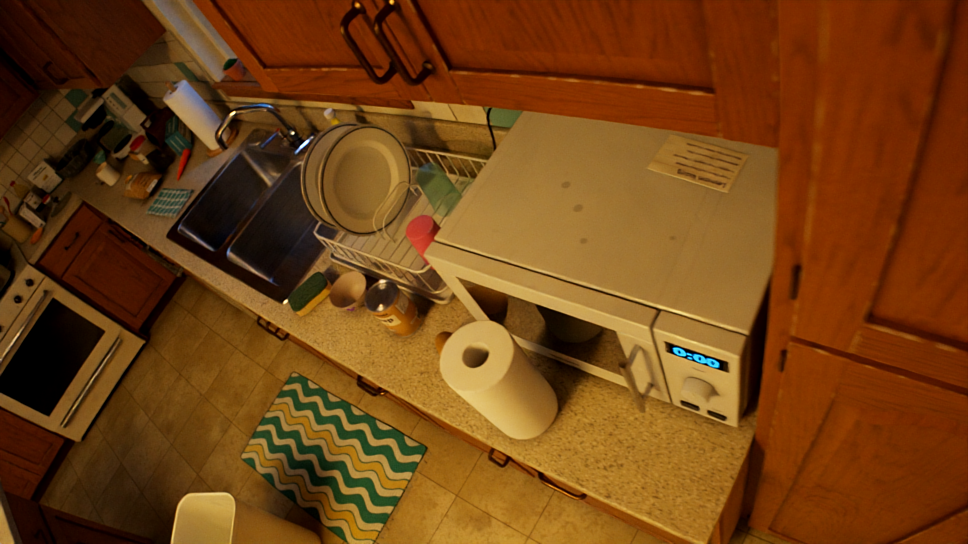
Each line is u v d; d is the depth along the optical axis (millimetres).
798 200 345
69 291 2567
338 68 764
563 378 969
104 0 1527
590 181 817
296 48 772
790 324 477
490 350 784
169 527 2211
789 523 1105
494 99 644
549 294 734
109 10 1553
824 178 291
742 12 379
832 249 335
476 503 1818
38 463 2565
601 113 569
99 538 1738
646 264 702
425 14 585
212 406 2538
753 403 818
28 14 1359
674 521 764
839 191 292
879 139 246
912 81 209
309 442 2205
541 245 783
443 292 1176
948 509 595
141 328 3069
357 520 1927
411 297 1206
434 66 646
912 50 198
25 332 2366
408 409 1887
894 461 553
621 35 467
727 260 661
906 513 675
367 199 1267
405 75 622
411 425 2086
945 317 321
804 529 1086
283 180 1688
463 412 1002
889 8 189
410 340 1140
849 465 636
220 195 1909
